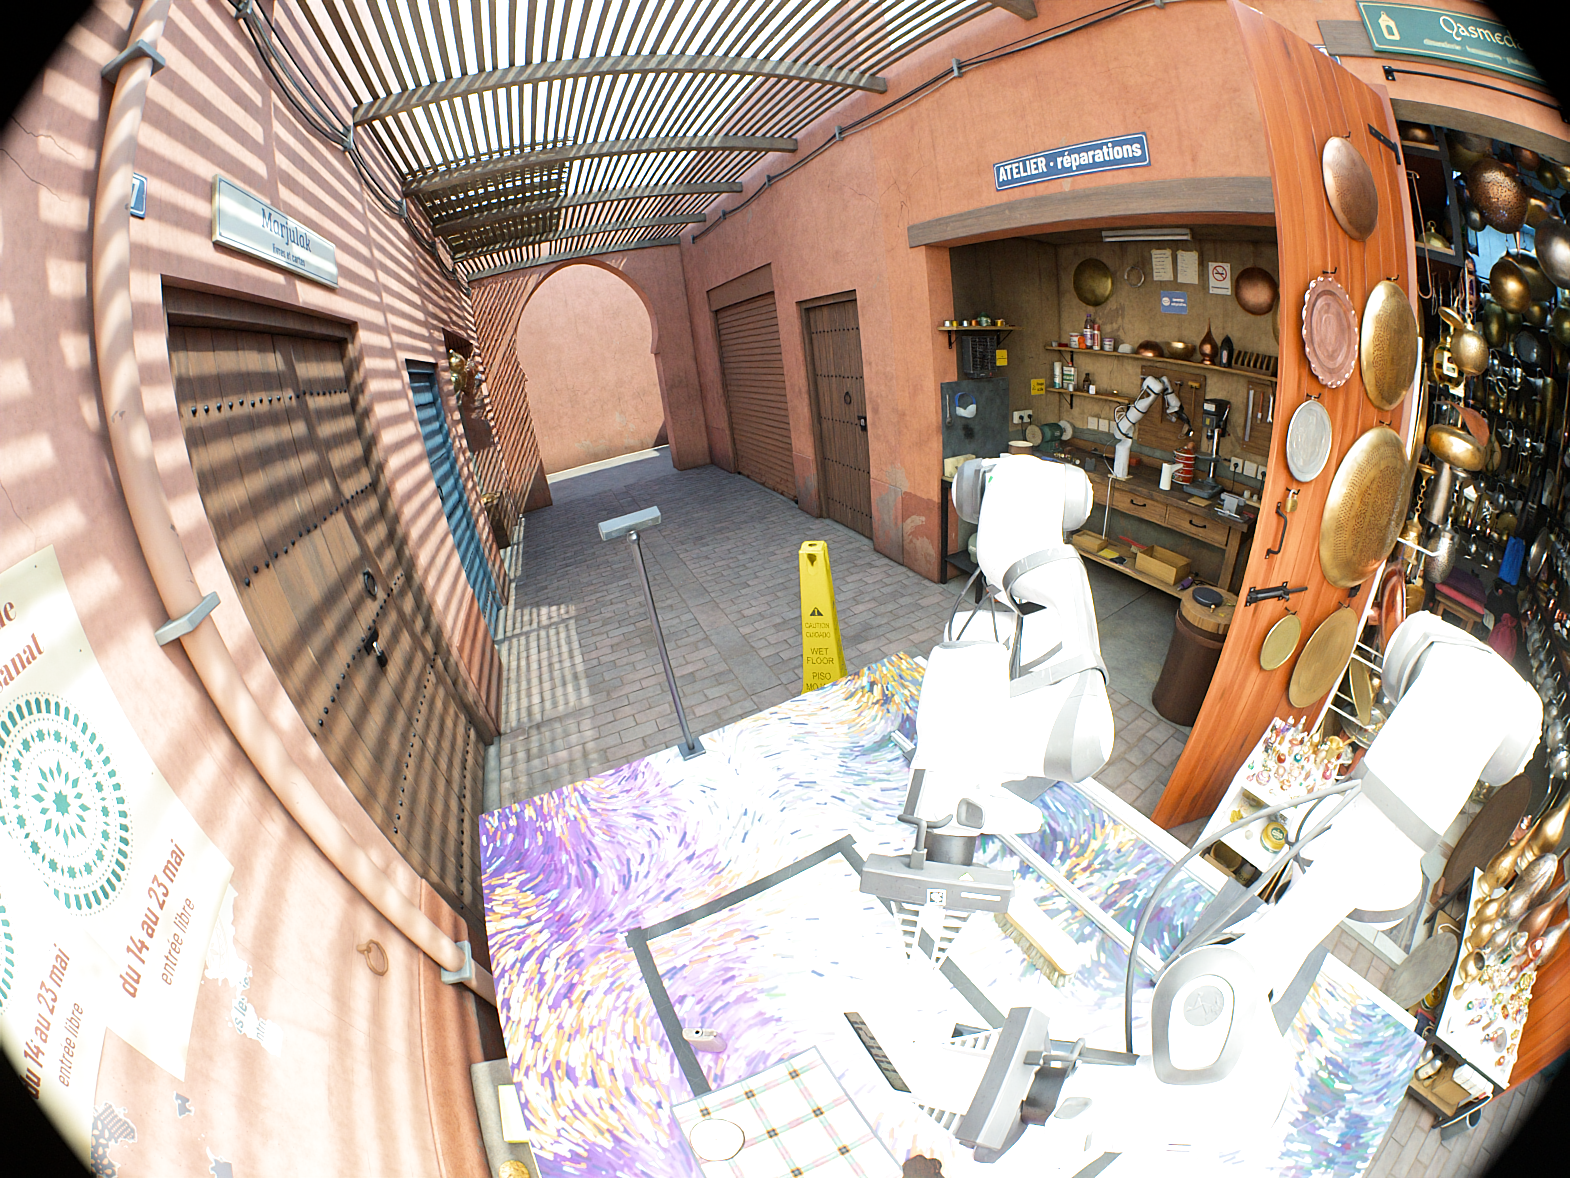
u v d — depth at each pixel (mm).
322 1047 409
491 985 1048
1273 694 1282
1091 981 621
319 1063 375
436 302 3328
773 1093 546
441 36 998
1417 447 833
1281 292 740
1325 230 620
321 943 583
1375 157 441
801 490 5284
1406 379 698
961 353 3046
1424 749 168
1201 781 1462
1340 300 681
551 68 1542
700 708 2743
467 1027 895
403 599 1974
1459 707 152
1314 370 772
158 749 370
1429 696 183
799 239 3785
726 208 4761
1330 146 473
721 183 4193
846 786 1133
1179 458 2632
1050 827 935
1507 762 119
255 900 466
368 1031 554
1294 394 840
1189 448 2627
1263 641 1176
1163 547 3146
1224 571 2293
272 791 650
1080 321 3154
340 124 1084
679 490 6766
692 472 7592
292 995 424
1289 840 447
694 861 983
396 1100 480
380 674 1531
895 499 3827
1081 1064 252
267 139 603
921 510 3596
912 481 3586
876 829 1014
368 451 1790
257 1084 221
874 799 1088
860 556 4254
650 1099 536
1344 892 213
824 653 2345
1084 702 435
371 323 1775
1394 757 191
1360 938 814
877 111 2412
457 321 4309
